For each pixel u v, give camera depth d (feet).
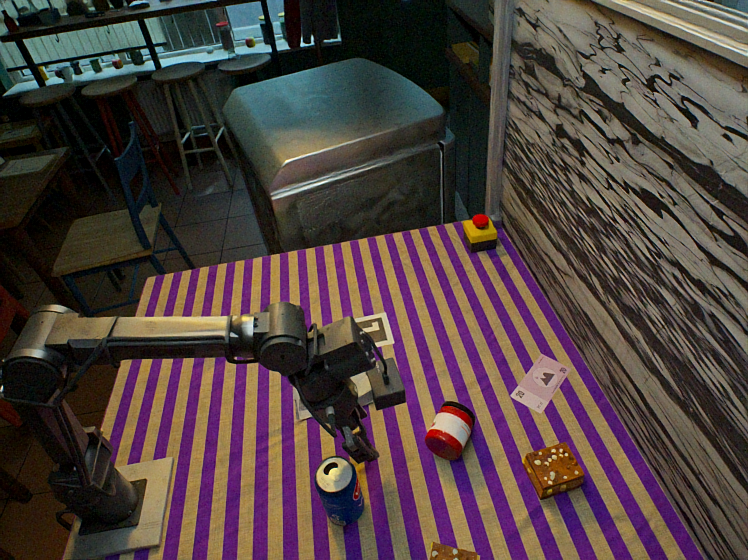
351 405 2.239
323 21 9.818
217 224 9.638
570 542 2.331
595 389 2.954
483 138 6.095
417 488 2.613
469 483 2.604
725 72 1.623
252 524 2.557
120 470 2.832
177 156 12.214
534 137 3.257
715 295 1.865
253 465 2.813
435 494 2.578
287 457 2.830
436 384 3.106
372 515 2.530
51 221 10.451
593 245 2.740
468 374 3.138
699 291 1.950
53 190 10.871
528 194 3.543
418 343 3.378
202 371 3.388
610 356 2.773
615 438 2.704
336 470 2.327
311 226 4.926
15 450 6.136
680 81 1.840
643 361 2.445
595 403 2.883
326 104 5.371
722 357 1.885
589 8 2.342
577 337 3.161
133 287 7.327
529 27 3.021
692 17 1.598
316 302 3.797
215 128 11.894
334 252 4.252
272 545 2.466
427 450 2.773
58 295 6.634
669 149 1.974
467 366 3.187
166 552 2.490
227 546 2.484
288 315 1.952
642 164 2.168
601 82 2.364
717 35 1.538
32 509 5.509
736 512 1.950
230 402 3.165
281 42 11.409
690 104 1.811
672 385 2.239
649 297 2.298
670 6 1.687
